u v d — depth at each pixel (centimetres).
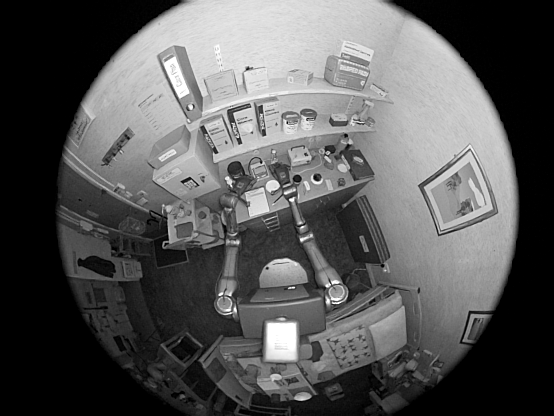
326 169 108.3
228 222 70.2
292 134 70.9
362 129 77.5
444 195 43.7
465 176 24.3
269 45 28.4
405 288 77.6
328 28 19.0
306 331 38.6
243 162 106.1
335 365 66.0
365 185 125.5
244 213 94.1
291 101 66.0
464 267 24.6
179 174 56.0
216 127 49.7
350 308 102.1
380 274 131.5
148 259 146.9
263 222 119.1
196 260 157.4
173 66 12.2
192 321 122.1
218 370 48.1
